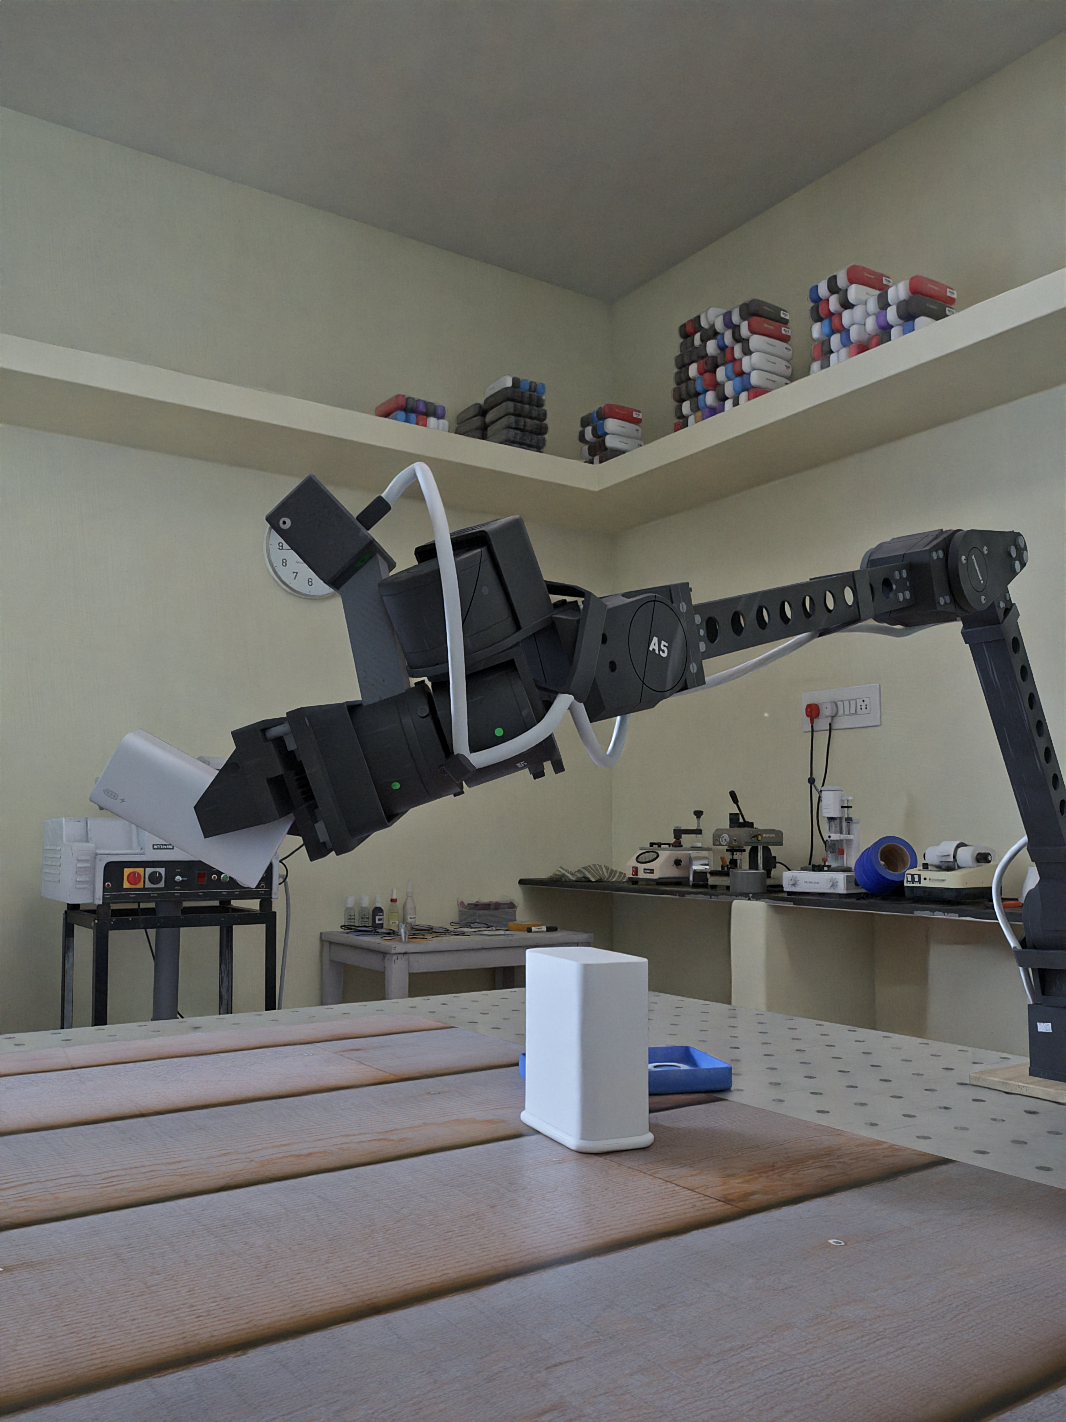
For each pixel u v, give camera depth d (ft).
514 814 13.621
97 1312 1.886
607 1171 2.680
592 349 14.835
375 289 13.130
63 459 11.080
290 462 11.887
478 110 11.042
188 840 1.845
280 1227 2.292
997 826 9.986
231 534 11.955
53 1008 10.650
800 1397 1.615
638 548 14.317
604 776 14.405
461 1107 3.291
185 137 11.498
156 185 11.801
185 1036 4.390
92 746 11.023
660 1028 4.649
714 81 10.597
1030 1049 3.612
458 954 11.144
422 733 1.809
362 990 12.371
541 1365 1.707
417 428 11.618
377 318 13.115
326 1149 2.852
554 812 13.941
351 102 10.931
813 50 10.169
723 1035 4.498
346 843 1.735
